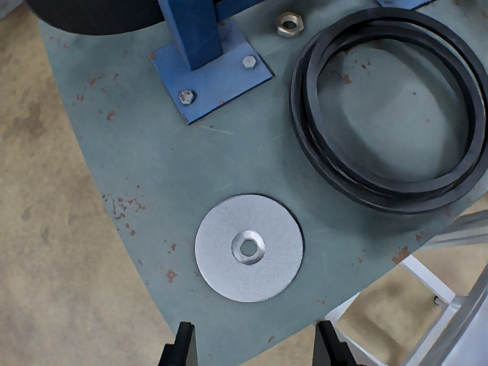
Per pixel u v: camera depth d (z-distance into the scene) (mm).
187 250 345
